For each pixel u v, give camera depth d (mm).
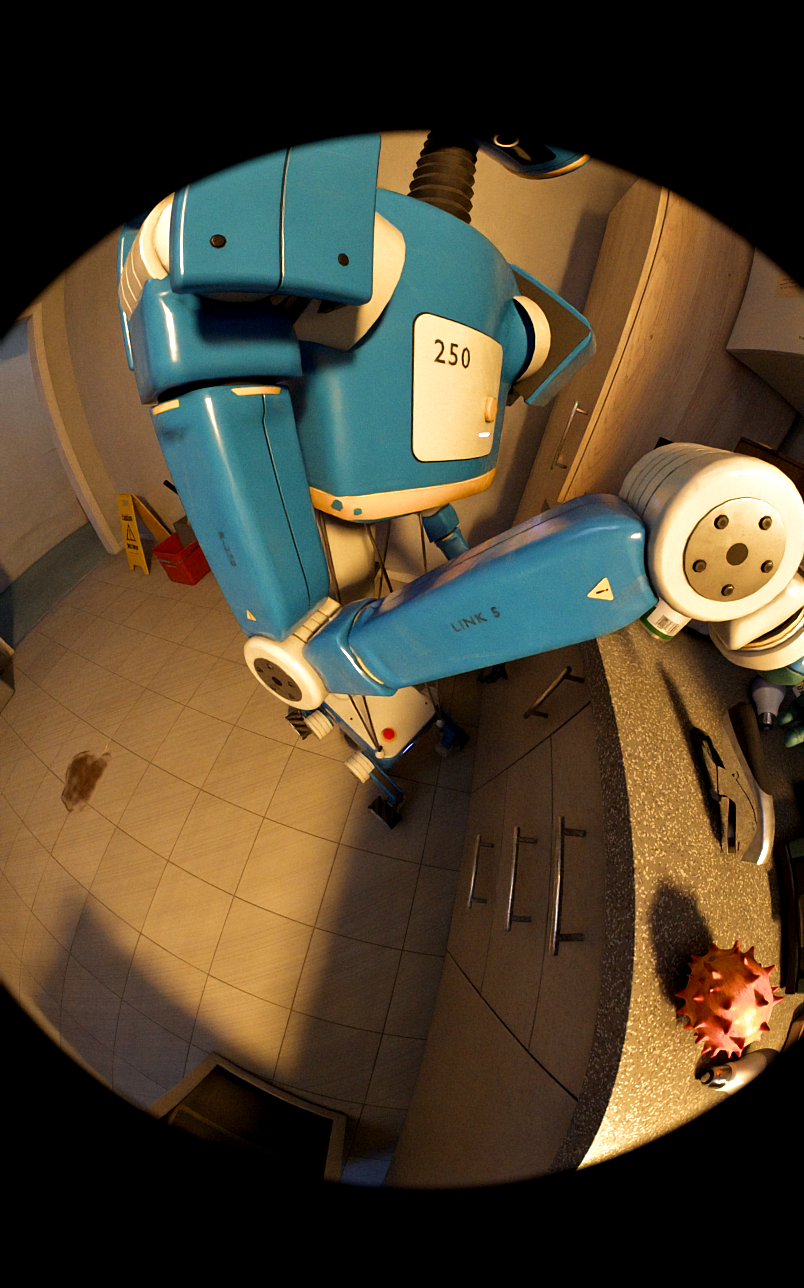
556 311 207
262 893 728
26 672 937
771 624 79
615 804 229
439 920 761
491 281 146
